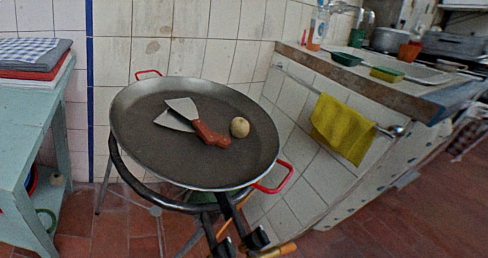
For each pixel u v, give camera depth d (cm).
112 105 41.5
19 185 20.1
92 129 79.1
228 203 17.4
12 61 43.2
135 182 27.8
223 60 63.3
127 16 63.3
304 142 33.4
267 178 46.6
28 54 47.3
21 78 44.1
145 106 46.4
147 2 61.0
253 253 9.8
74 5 64.3
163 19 62.0
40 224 36.4
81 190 87.3
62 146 72.4
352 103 18.3
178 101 43.9
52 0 64.8
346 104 20.2
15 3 66.4
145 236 57.3
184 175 24.6
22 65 42.3
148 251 49.4
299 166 32.2
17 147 25.8
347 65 22.6
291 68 46.5
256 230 11.4
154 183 87.7
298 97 41.1
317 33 36.6
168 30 63.0
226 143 27.8
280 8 52.6
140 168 85.1
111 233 61.2
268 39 57.6
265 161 20.0
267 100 59.6
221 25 59.5
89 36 67.2
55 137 71.2
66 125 80.5
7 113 34.5
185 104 42.2
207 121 37.2
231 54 62.2
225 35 60.4
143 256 47.4
